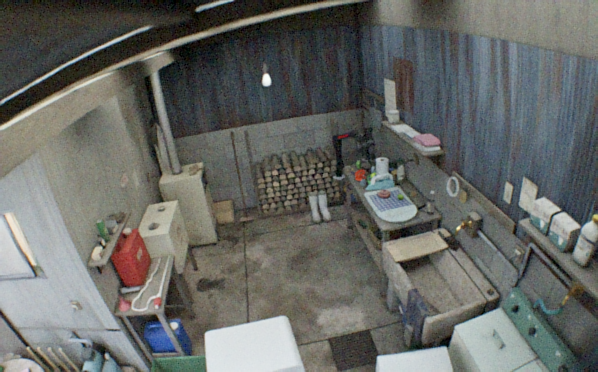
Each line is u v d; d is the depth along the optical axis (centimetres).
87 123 229.6
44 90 54.8
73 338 221.6
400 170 337.4
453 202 255.7
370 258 364.5
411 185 332.7
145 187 350.2
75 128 209.1
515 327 155.5
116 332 222.2
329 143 467.1
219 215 452.4
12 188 161.6
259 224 450.9
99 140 249.8
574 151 122.5
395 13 291.5
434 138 260.5
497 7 153.9
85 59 54.5
